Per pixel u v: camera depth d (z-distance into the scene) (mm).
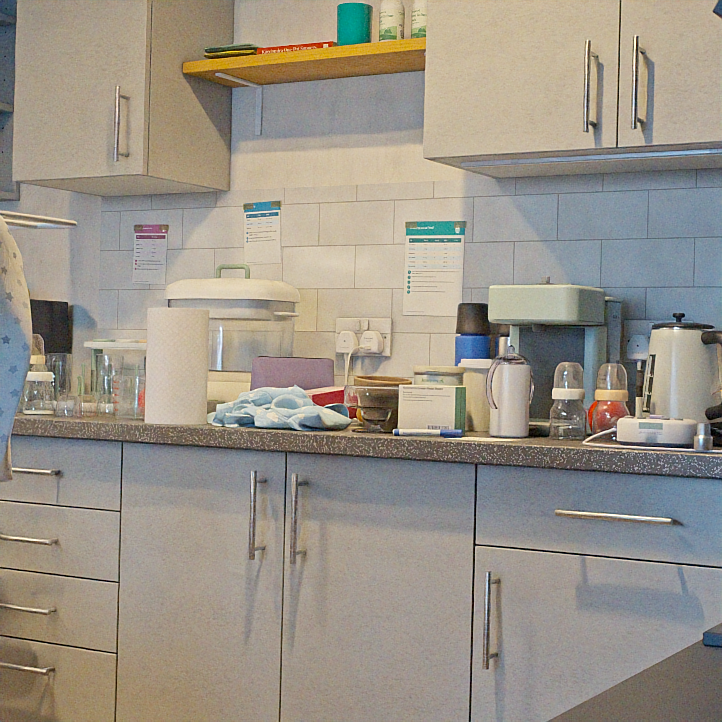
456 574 2606
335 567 2734
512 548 2562
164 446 2943
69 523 3068
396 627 2666
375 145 3380
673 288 3004
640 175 3043
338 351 3373
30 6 3483
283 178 3509
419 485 2647
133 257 3724
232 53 3378
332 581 2737
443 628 2617
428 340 3291
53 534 3090
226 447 2821
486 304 3140
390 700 2670
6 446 1527
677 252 3000
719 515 2366
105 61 3363
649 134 2698
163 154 3364
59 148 3430
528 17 2825
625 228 3058
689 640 2389
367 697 2695
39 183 3529
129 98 3322
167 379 2915
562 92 2787
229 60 3345
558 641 2505
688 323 2776
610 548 2460
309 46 3279
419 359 3302
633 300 3047
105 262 3773
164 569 2938
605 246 3080
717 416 2735
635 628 2436
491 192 3217
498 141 2854
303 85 3483
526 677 2534
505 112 2847
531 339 2930
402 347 3324
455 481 2610
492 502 2572
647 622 2425
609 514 2417
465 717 2593
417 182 3311
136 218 3723
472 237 3239
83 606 3045
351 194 3399
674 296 3002
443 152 2915
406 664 2655
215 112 3529
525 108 2825
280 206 3498
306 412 2786
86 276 3818
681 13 2670
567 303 2774
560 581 2505
